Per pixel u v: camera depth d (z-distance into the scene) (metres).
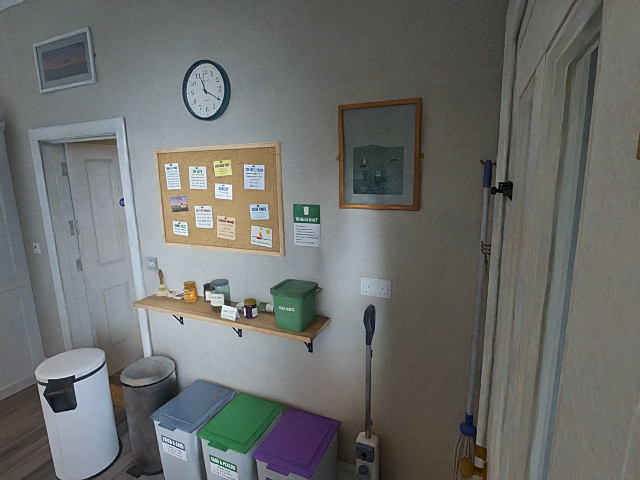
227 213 1.932
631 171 0.157
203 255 2.078
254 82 1.731
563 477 0.229
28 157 2.643
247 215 1.879
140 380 1.979
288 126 1.698
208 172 1.935
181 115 1.957
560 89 0.396
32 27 2.356
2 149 2.723
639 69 0.154
